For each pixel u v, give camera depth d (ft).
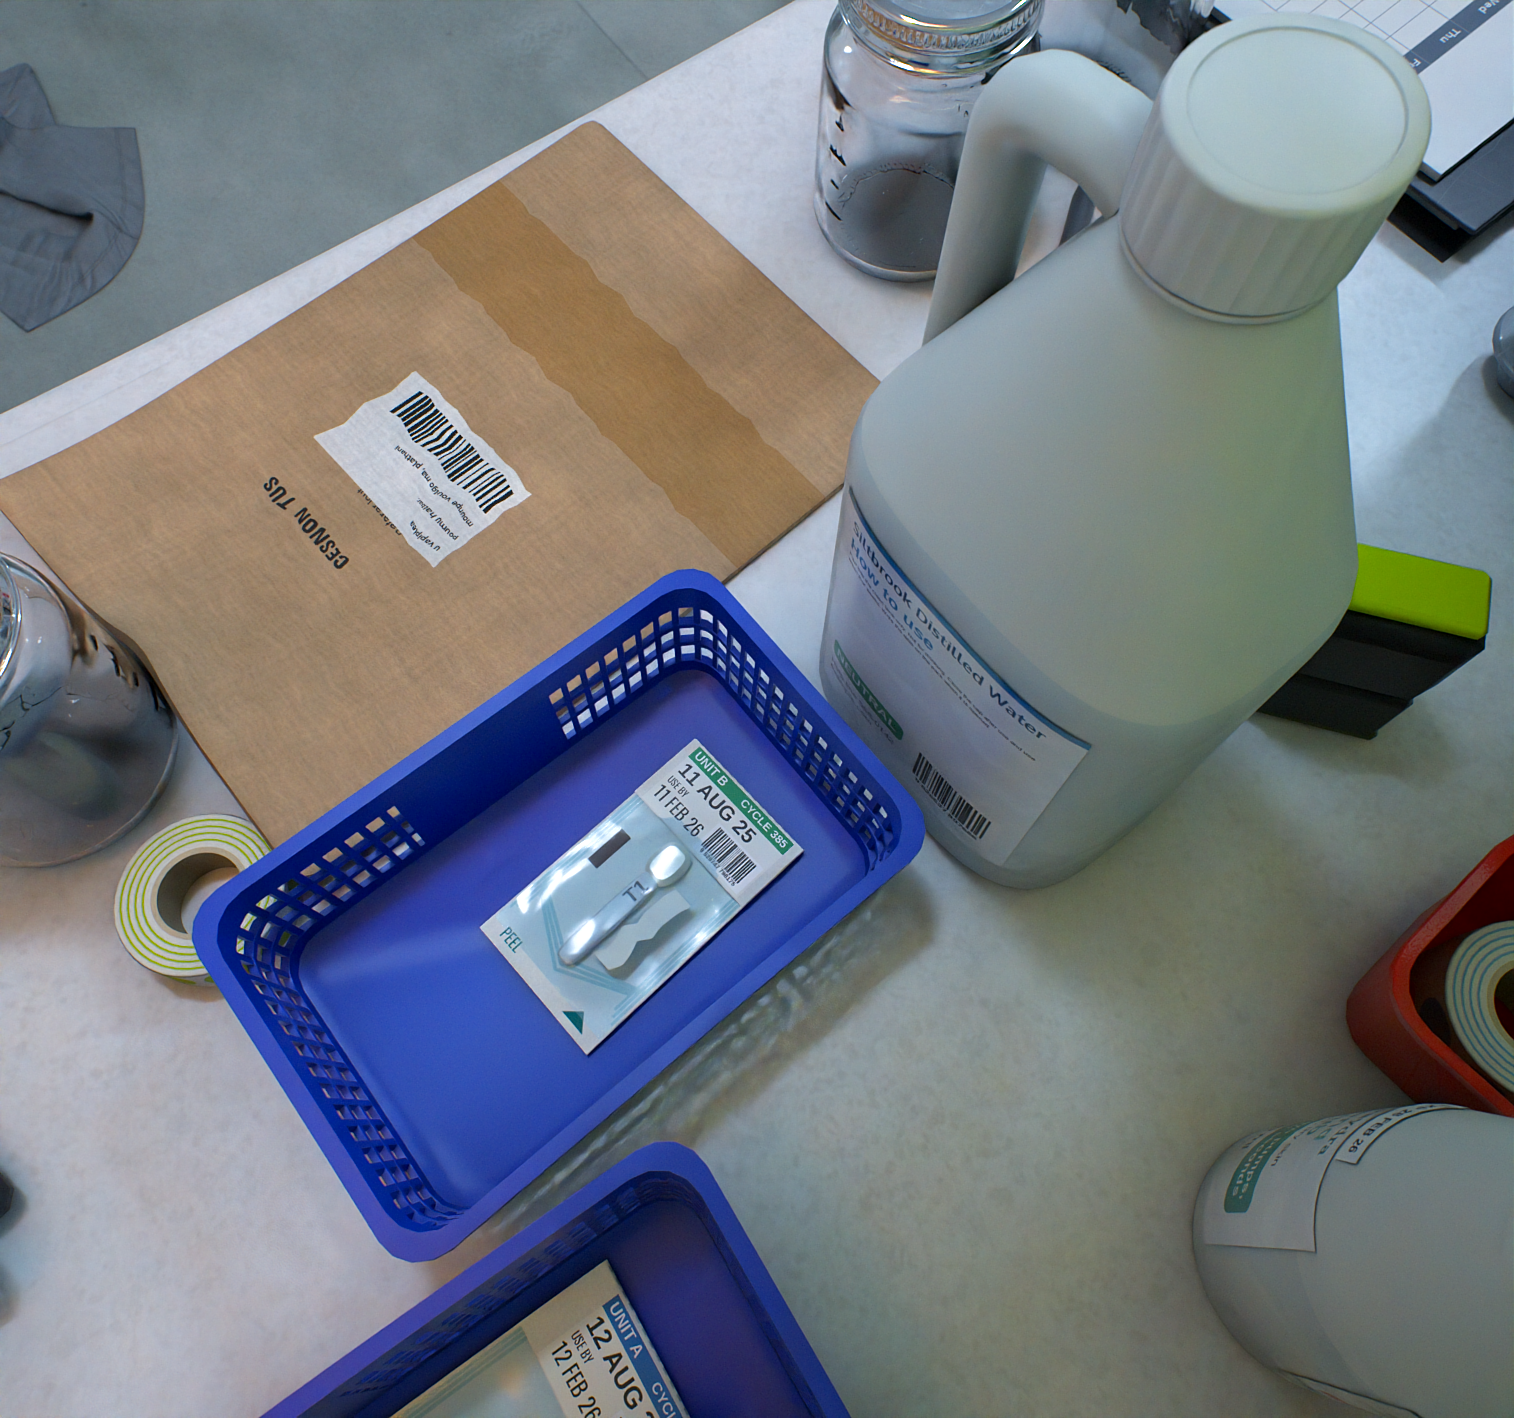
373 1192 1.135
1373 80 0.703
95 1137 1.332
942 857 1.447
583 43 5.901
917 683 1.190
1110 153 0.789
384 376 1.680
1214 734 1.014
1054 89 0.807
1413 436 1.667
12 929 1.414
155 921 1.353
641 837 1.437
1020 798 1.176
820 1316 1.269
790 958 1.213
